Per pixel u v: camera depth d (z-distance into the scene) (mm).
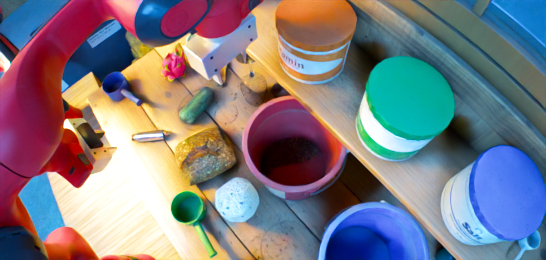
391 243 723
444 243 487
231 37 484
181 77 1016
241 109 954
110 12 352
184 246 775
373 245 759
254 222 803
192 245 777
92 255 582
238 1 428
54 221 1669
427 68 488
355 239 768
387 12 512
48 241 542
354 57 659
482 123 503
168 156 891
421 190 525
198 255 765
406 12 498
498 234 370
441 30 459
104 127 941
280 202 825
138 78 1024
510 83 402
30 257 284
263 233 789
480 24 389
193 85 1000
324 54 538
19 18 1322
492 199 385
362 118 527
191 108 904
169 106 968
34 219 1670
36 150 272
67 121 585
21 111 250
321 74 596
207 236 787
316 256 759
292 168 860
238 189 730
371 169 555
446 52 462
